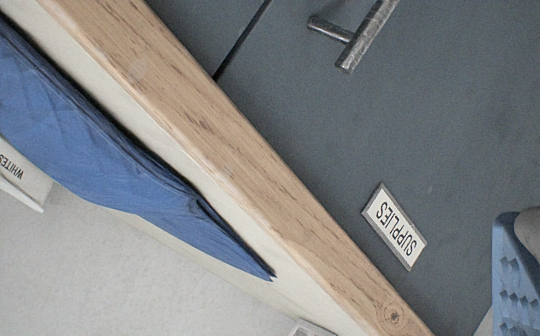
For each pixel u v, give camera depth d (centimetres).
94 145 79.6
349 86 88.3
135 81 68.8
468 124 103.9
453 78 99.1
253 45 78.4
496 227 14.4
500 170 111.9
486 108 105.3
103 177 82.8
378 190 96.6
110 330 137.2
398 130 95.8
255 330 130.8
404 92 94.3
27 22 69.5
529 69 108.5
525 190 117.5
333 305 100.4
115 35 66.2
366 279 97.1
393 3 80.1
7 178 136.2
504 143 110.4
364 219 97.1
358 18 85.9
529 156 115.3
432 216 105.4
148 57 68.8
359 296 97.3
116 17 65.8
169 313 135.4
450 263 111.5
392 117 94.4
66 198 146.9
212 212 91.7
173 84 71.2
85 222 144.5
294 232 86.7
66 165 81.9
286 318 130.0
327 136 88.7
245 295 132.9
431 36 94.1
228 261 104.5
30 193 139.7
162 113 71.5
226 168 78.0
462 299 116.3
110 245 141.9
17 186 137.8
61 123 77.2
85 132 78.4
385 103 92.8
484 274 117.9
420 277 108.1
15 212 148.8
